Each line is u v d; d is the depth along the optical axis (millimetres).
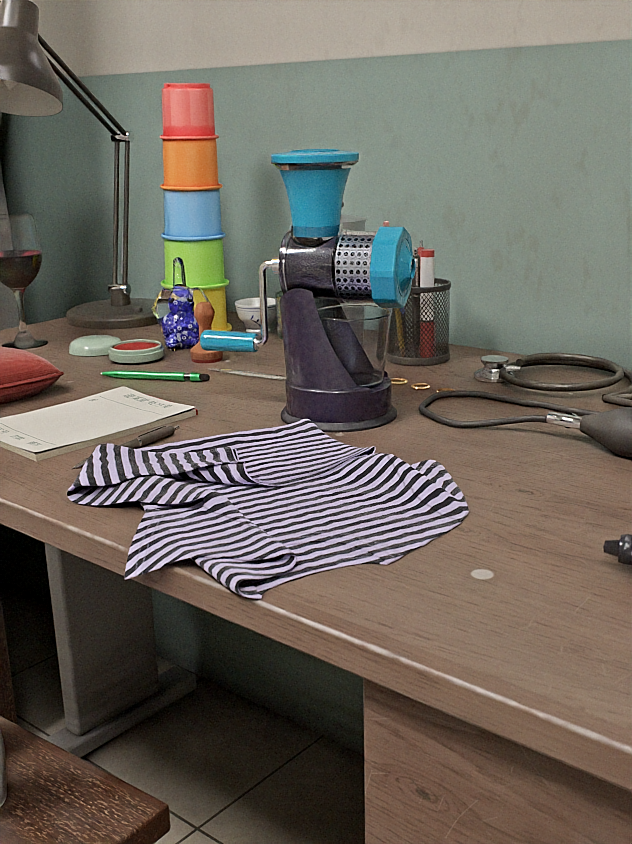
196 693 1847
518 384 1086
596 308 1188
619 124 1115
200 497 768
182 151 1334
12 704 1682
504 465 873
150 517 757
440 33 1233
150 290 1715
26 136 1835
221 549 699
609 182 1139
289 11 1376
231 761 1650
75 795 873
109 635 1665
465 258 1289
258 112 1455
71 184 1784
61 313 1903
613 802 522
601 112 1125
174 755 1669
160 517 757
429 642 586
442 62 1239
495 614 616
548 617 611
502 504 787
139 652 1726
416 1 1244
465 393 1080
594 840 537
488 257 1266
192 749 1684
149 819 843
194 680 1834
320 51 1359
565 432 957
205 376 1167
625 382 1124
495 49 1189
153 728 1744
